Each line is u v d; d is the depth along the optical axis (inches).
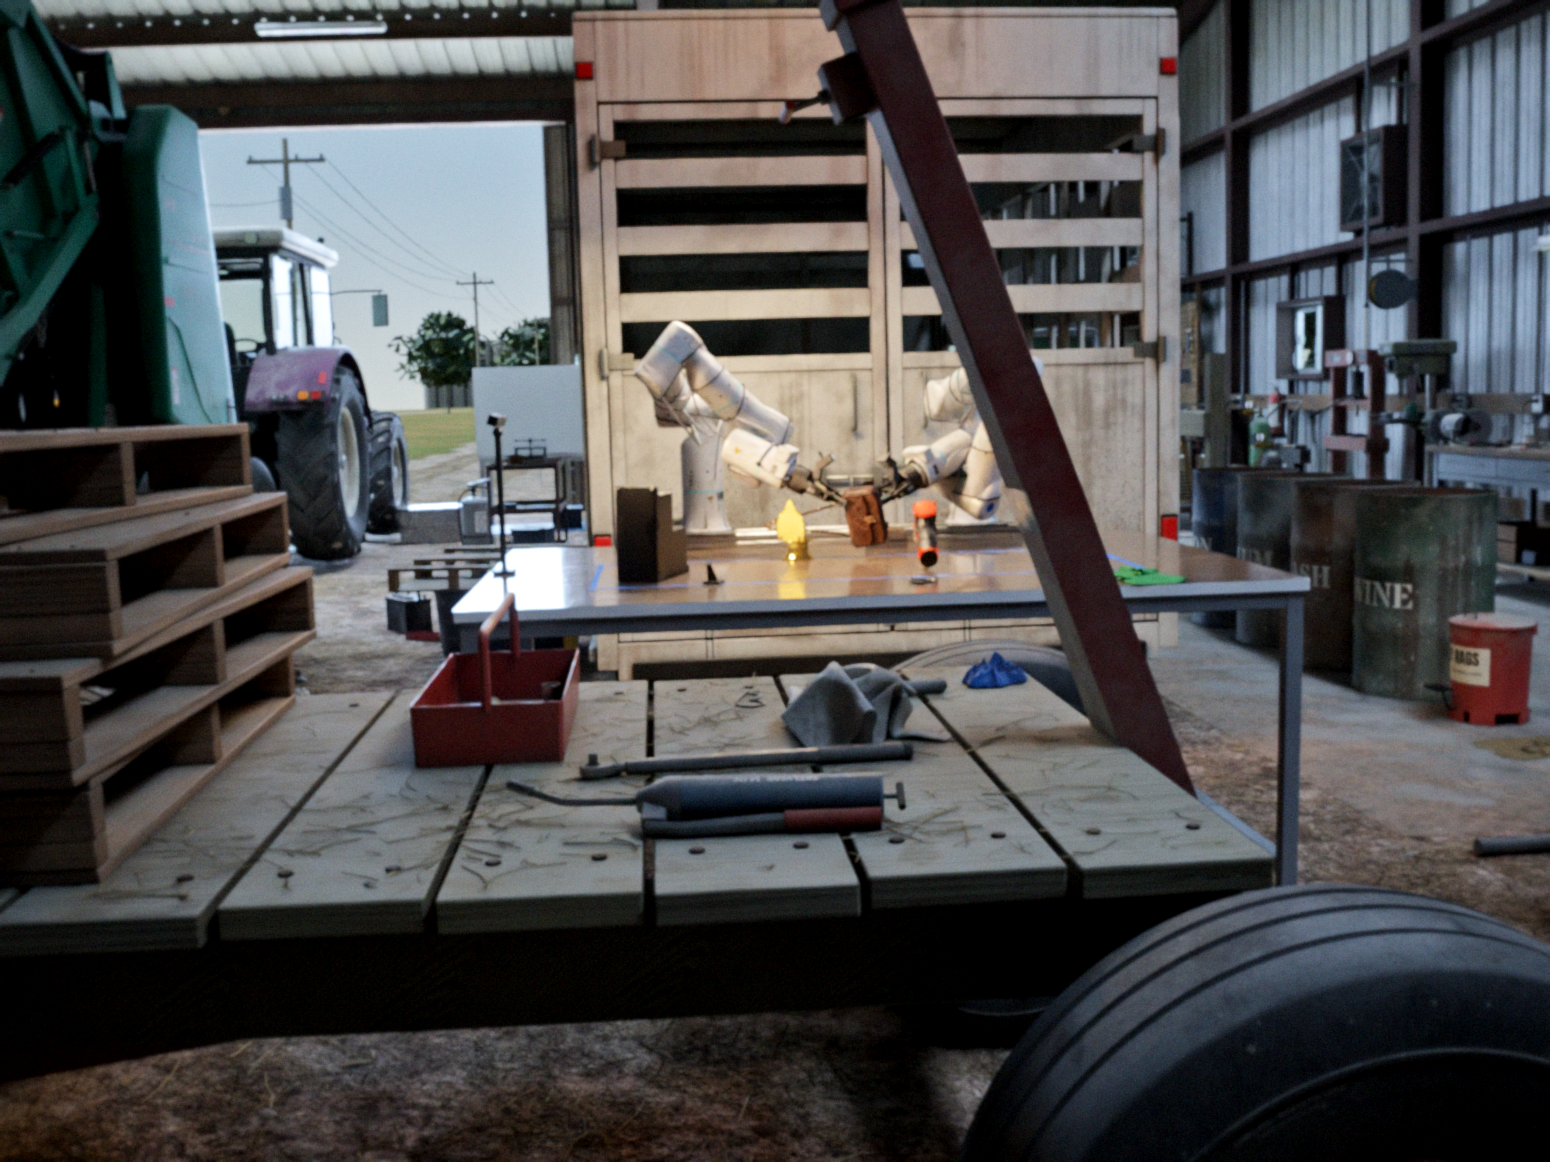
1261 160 559.97
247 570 92.75
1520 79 390.20
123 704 76.06
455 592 299.63
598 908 62.10
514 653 101.51
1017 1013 116.35
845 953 66.25
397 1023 65.06
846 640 203.19
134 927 60.25
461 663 101.67
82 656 64.87
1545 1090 51.41
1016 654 115.23
